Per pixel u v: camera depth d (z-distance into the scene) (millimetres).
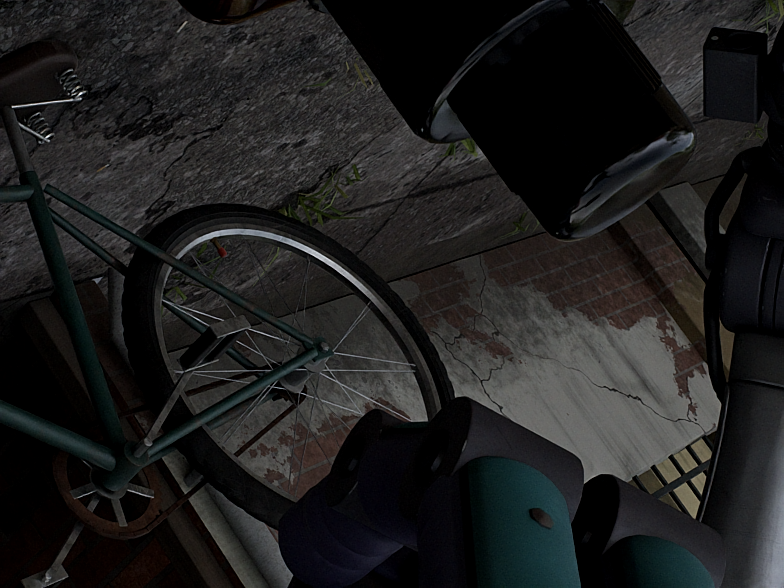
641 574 143
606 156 274
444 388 3001
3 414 2385
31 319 3758
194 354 2511
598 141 274
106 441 2486
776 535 658
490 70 280
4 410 2385
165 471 3700
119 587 3853
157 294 2709
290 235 3001
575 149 275
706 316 693
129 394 3745
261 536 3633
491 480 140
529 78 278
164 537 3645
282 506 2593
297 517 178
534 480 142
